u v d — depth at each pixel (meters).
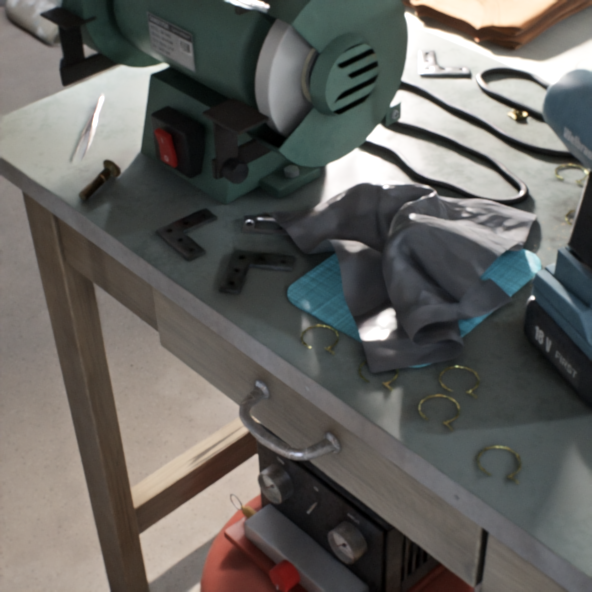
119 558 1.712
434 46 1.418
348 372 0.966
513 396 0.938
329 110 1.041
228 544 1.669
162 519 1.947
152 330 2.330
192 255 1.091
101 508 1.665
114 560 1.735
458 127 1.267
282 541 1.577
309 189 1.180
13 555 1.897
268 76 1.010
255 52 1.045
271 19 1.023
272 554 1.582
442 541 0.965
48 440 2.098
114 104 1.327
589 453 0.887
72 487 2.008
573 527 0.832
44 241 1.356
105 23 1.189
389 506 1.005
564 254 0.920
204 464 1.777
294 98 1.044
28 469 2.044
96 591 1.836
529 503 0.850
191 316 1.125
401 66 1.106
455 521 0.935
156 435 2.101
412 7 1.628
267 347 0.993
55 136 1.276
